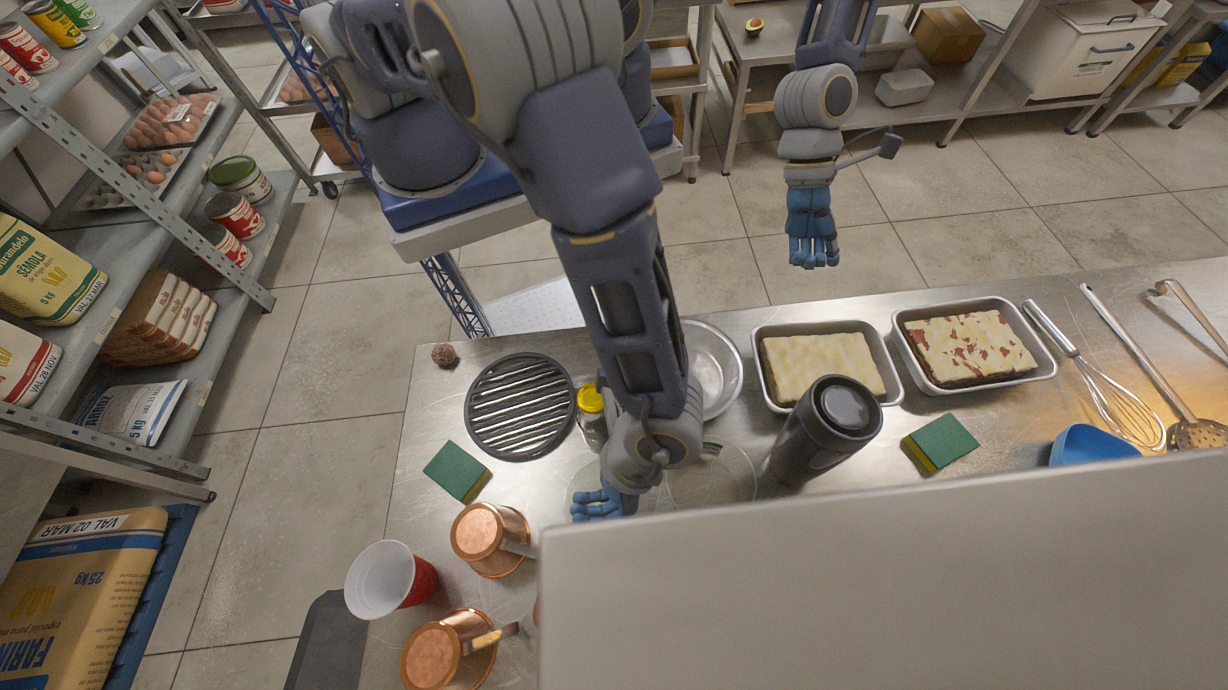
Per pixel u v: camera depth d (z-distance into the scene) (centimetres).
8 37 122.3
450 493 65.8
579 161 26.0
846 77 53.0
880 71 240.2
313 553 144.5
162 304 156.6
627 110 27.5
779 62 183.5
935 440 66.9
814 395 53.4
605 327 33.9
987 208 212.2
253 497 154.8
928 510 14.3
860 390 52.2
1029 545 13.6
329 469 158.9
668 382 35.5
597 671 12.4
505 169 63.5
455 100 26.9
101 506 155.3
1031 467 66.5
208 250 169.3
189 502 154.8
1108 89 215.8
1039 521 14.0
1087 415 70.3
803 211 61.4
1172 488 14.3
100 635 122.4
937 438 67.1
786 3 204.4
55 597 124.7
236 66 313.3
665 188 228.9
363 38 40.0
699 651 12.6
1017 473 14.8
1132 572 13.1
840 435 47.7
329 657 107.4
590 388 61.5
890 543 13.8
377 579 57.3
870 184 224.2
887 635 12.6
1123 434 68.5
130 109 192.4
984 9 311.9
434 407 75.7
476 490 68.1
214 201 193.3
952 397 72.8
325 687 104.4
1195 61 219.3
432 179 60.3
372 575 56.4
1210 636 12.3
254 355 185.6
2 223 117.7
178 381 159.6
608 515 54.9
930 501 14.4
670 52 197.4
